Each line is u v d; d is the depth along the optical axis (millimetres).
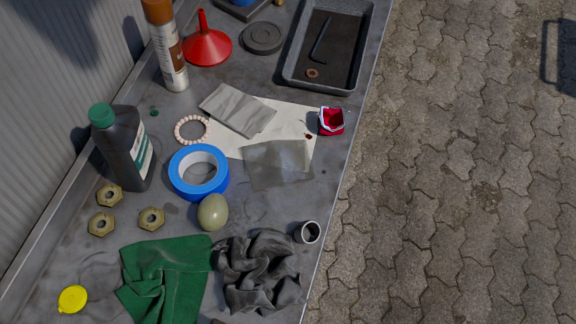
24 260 839
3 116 762
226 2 1232
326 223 941
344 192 1940
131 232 931
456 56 2320
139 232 931
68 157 955
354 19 1227
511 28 2415
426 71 2272
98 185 984
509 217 1884
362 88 1115
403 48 2346
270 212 953
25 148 828
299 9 1251
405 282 1750
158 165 1008
